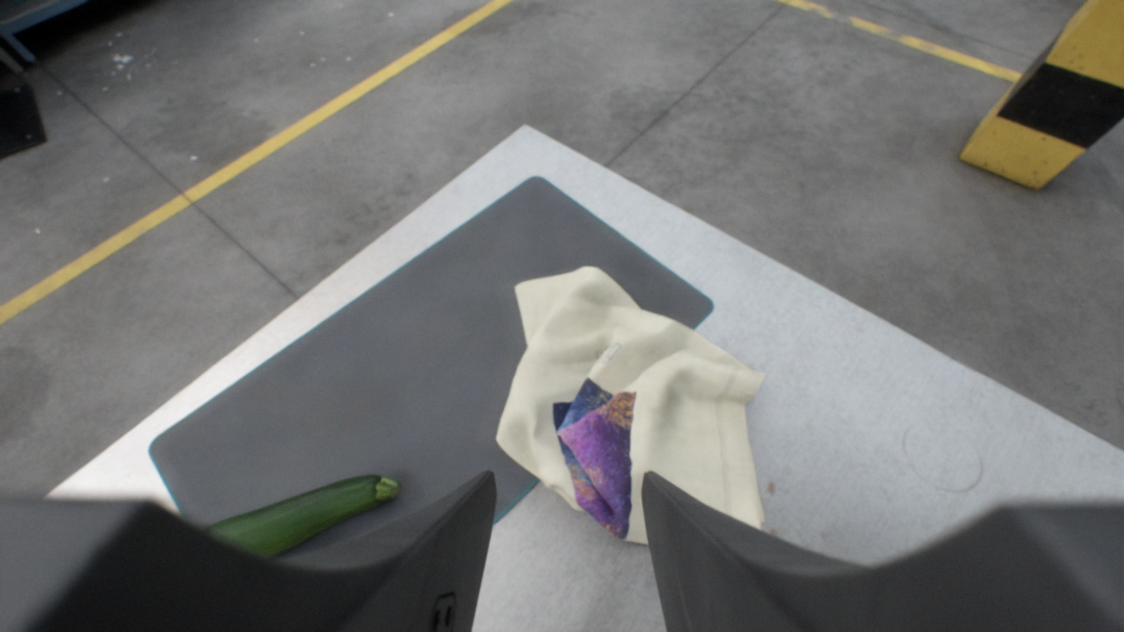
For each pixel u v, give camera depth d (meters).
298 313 0.593
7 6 2.328
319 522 0.439
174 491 0.489
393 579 0.065
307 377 0.547
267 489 0.487
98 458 0.511
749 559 0.066
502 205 0.666
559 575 0.443
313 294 0.606
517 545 0.456
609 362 0.510
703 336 0.559
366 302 0.594
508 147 0.727
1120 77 1.458
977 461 0.480
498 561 0.450
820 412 0.510
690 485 0.463
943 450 0.486
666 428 0.488
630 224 0.645
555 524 0.464
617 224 0.646
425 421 0.517
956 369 0.528
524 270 0.610
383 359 0.555
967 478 0.472
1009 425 0.496
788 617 0.053
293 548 0.459
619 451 0.466
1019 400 0.509
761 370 0.536
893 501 0.464
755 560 0.065
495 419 0.515
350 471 0.493
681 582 0.097
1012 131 1.720
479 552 0.118
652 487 0.122
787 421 0.506
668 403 0.493
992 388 0.516
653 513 0.121
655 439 0.477
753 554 0.069
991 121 1.741
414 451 0.501
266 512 0.435
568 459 0.473
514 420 0.486
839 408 0.511
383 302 0.594
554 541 0.457
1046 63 1.542
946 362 0.533
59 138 2.135
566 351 0.519
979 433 0.493
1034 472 0.473
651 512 0.124
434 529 0.084
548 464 0.466
